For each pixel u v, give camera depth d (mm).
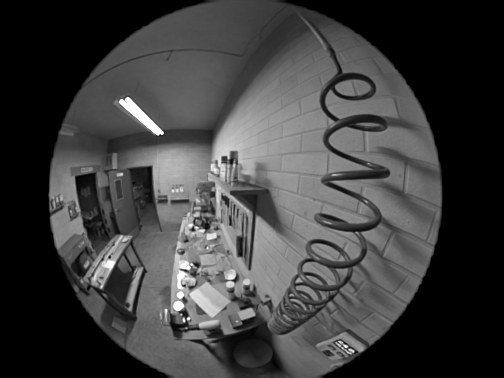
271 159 524
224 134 1454
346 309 135
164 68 484
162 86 767
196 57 480
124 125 1311
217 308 609
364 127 114
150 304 817
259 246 676
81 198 1148
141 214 3636
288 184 431
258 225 680
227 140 1298
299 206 382
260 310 613
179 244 1376
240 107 856
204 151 2974
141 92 689
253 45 394
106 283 336
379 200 136
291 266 408
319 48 113
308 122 301
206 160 3059
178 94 1053
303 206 365
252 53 498
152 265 1634
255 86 577
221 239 1634
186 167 2881
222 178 821
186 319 446
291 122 372
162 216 2865
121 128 1363
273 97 438
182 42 240
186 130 2618
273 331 221
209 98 1315
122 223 1809
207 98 1308
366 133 142
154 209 4569
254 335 721
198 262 1118
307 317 150
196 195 3171
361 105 125
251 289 827
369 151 147
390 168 104
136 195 3322
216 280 910
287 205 442
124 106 529
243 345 422
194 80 841
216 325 357
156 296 1015
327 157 264
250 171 748
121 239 1080
